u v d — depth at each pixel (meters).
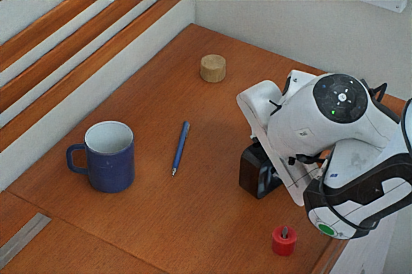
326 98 1.004
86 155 1.304
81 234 1.263
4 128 1.264
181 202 1.321
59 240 1.252
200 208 1.312
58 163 1.382
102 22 1.401
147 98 1.522
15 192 1.327
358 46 1.555
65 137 1.433
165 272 1.215
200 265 1.223
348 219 1.002
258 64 1.614
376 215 0.970
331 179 1.022
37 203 1.310
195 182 1.357
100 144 1.350
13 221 1.279
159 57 1.622
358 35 1.540
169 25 1.650
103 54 1.442
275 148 1.151
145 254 1.236
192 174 1.371
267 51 1.649
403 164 0.872
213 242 1.258
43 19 1.249
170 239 1.260
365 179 0.928
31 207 1.303
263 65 1.612
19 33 1.213
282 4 1.594
